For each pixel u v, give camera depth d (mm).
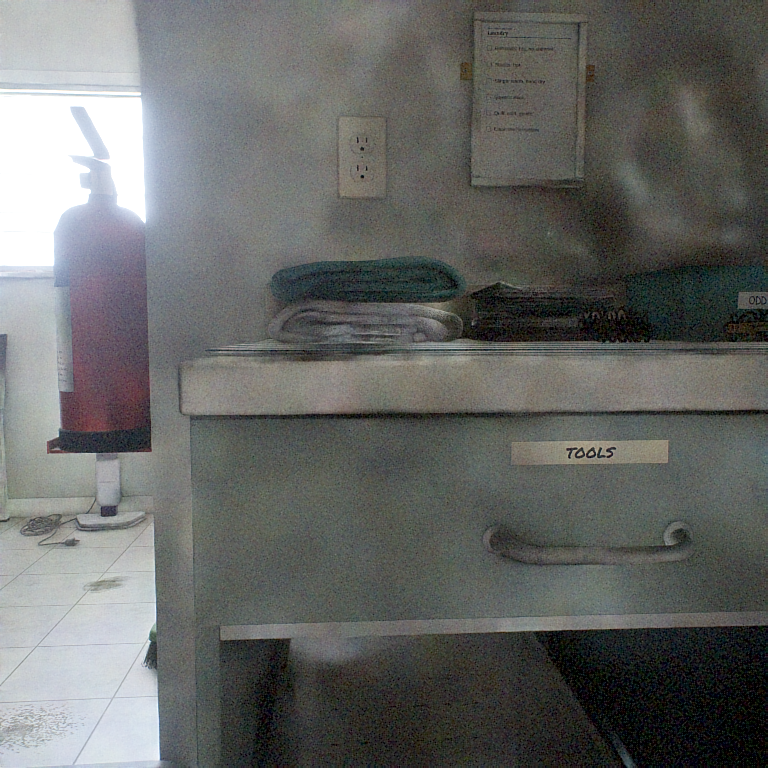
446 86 1042
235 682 588
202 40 1015
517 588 505
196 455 482
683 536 487
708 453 505
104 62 3312
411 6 1029
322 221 1047
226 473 484
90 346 1091
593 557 459
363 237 1052
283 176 1038
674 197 1077
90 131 1084
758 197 1085
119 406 1110
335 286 822
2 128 3397
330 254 1051
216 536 488
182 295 1043
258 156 1033
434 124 1045
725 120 1072
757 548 514
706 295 857
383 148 1038
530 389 476
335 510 491
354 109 1036
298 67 1026
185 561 1076
